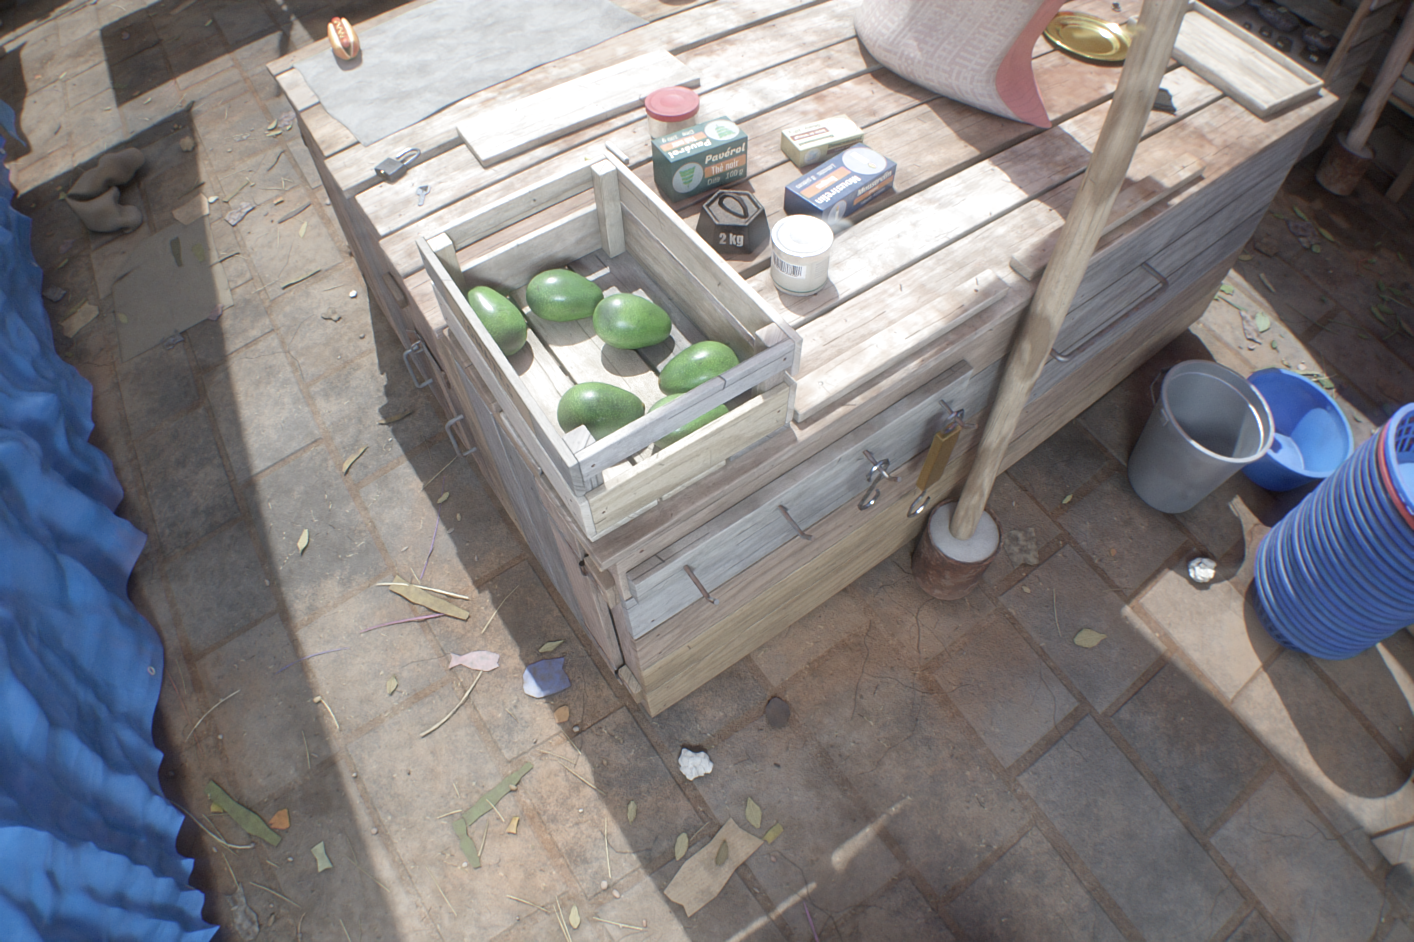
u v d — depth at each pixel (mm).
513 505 1525
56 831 1024
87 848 1027
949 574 1552
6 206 1974
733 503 1009
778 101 1335
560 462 804
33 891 889
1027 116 1274
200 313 2242
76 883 984
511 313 1003
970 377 1184
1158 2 671
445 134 1343
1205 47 1422
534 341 1056
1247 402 1568
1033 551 1688
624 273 1111
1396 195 2244
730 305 931
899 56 1302
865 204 1180
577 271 1119
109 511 1700
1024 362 1129
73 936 926
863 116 1303
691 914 1358
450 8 1609
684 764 1477
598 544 910
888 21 1290
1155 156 1233
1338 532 1249
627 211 1071
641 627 1133
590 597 1208
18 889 864
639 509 917
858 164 1163
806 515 1189
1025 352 1115
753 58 1415
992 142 1255
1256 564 1516
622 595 1024
